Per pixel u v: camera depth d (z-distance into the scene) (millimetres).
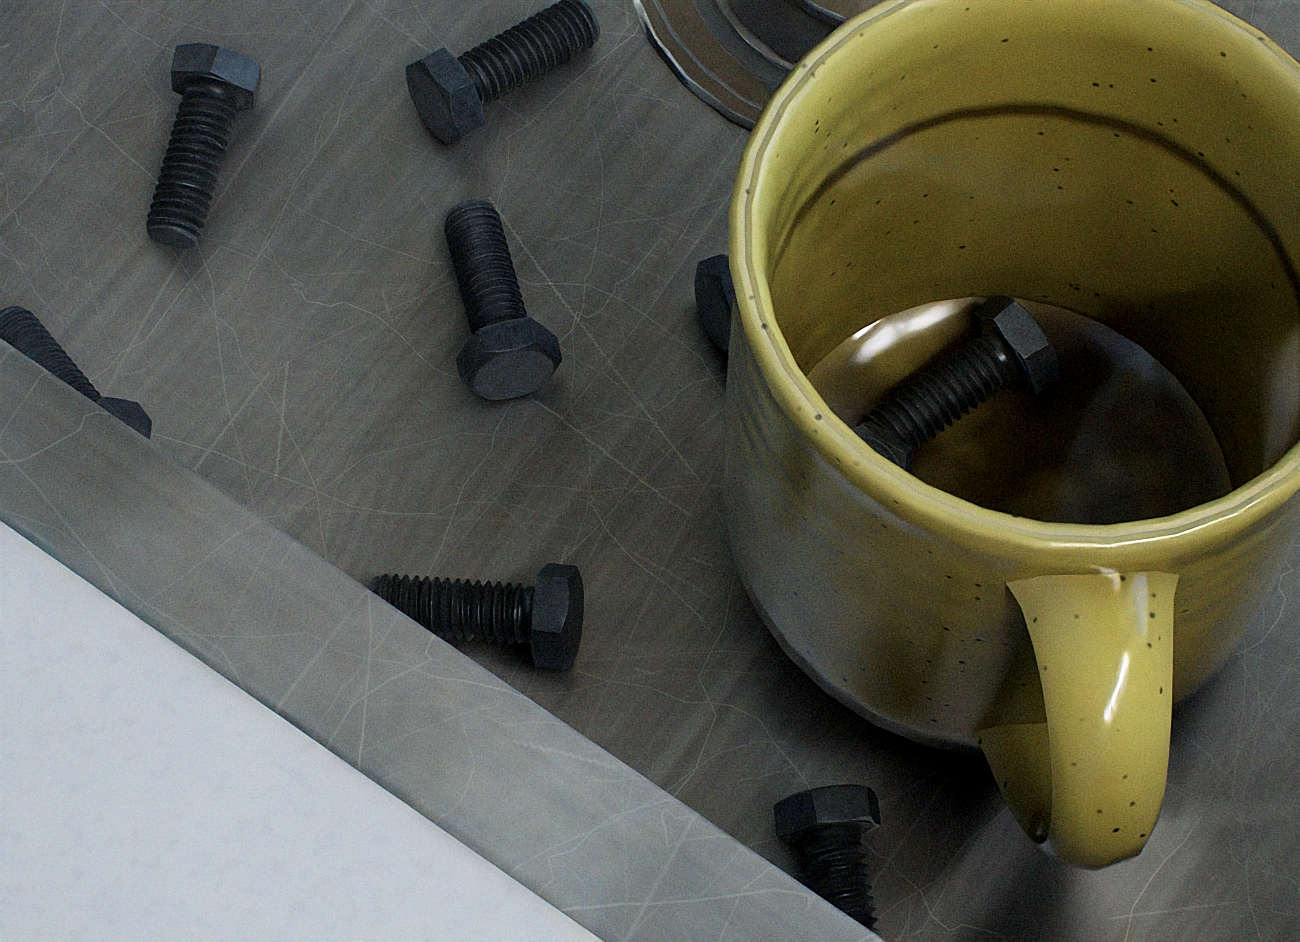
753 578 510
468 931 337
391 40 572
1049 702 444
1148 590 445
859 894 503
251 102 559
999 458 536
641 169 563
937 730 503
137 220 557
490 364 535
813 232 499
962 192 516
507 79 560
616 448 542
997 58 484
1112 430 538
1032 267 535
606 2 576
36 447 356
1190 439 536
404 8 575
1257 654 530
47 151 562
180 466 356
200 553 351
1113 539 436
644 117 567
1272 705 527
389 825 341
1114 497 534
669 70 571
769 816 518
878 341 541
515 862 339
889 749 523
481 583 525
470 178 562
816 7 573
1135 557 439
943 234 526
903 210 515
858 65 470
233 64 553
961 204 519
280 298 552
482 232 547
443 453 541
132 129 564
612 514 538
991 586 452
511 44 560
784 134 461
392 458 541
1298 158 471
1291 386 494
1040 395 541
